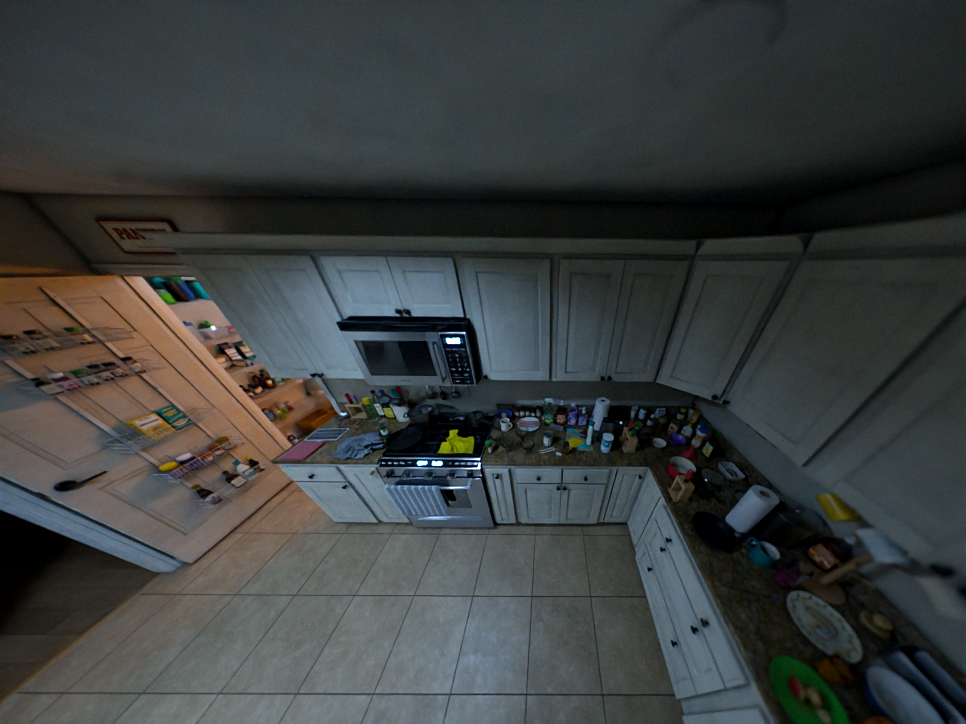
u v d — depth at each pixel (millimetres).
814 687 717
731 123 566
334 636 1468
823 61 394
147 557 1648
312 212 1295
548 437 1663
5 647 1410
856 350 741
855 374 748
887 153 702
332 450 1665
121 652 1397
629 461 1604
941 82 435
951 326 577
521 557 1877
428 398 1973
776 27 335
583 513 1923
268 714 1212
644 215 1301
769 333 1034
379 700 1254
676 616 1224
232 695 1263
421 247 1131
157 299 1652
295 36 363
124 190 1172
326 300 1265
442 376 1406
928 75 420
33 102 523
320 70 426
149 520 1606
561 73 426
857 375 743
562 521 1996
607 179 940
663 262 1160
